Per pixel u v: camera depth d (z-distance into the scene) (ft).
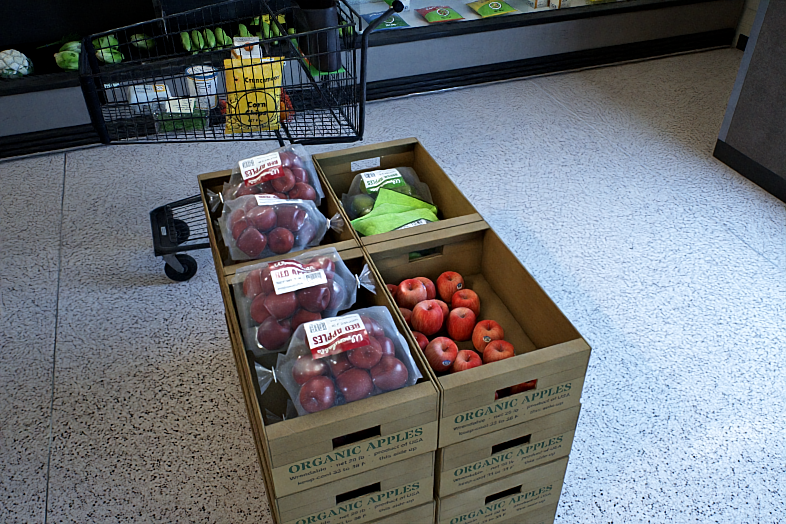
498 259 5.672
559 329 4.913
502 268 5.634
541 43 13.741
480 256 5.989
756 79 10.268
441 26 12.960
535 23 13.334
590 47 14.207
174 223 9.240
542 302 5.078
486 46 13.348
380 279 5.158
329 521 4.647
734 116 10.819
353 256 5.387
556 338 4.987
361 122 7.979
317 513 4.544
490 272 5.890
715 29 15.083
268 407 4.883
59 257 9.268
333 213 6.172
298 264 4.871
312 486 4.365
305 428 4.033
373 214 6.226
